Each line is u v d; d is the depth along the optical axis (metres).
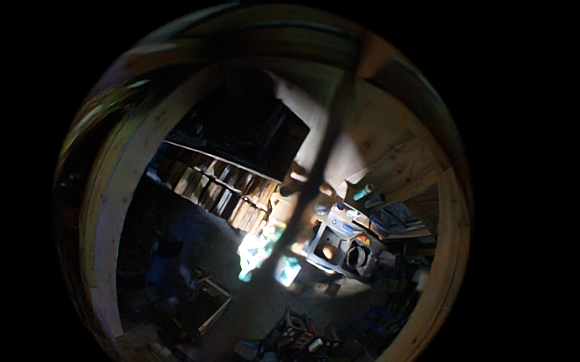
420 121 0.126
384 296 1.821
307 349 1.314
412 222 0.759
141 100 0.608
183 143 0.785
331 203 1.061
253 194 1.527
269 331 2.117
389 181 0.608
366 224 1.264
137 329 1.285
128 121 0.420
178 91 0.307
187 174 1.343
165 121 0.357
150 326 1.752
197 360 0.104
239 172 1.472
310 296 2.188
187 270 2.630
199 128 0.604
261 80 0.468
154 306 2.053
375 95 0.209
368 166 0.653
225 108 0.529
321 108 0.496
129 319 1.251
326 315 2.029
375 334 1.418
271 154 0.637
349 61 0.158
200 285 1.970
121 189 0.309
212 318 1.271
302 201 0.136
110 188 0.254
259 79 0.464
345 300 2.035
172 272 2.673
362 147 0.561
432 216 0.406
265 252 0.131
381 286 1.244
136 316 1.439
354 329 1.778
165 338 1.509
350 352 1.548
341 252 1.549
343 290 2.097
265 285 0.124
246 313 0.120
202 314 2.367
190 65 0.358
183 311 2.428
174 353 1.346
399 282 1.171
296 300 2.212
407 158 0.363
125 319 1.216
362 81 0.194
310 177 0.139
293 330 1.480
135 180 0.364
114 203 0.292
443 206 0.150
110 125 1.058
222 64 0.335
